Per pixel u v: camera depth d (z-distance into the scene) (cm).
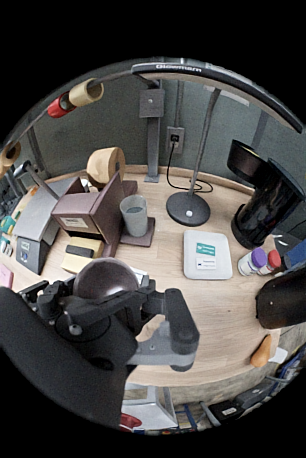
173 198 42.1
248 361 18.5
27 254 27.2
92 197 21.2
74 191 26.0
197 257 34.6
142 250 35.1
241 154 22.1
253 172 23.6
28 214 29.2
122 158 33.3
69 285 10.0
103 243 29.1
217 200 46.4
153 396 21.5
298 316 10.4
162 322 5.1
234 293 29.9
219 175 51.5
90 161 25.7
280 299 17.5
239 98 11.3
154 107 19.7
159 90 13.4
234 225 37.2
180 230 38.5
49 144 31.4
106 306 5.5
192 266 33.3
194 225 38.3
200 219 38.5
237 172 27.4
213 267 32.7
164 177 51.6
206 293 30.1
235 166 26.7
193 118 28.5
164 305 8.5
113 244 30.8
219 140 34.9
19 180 39.5
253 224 29.7
